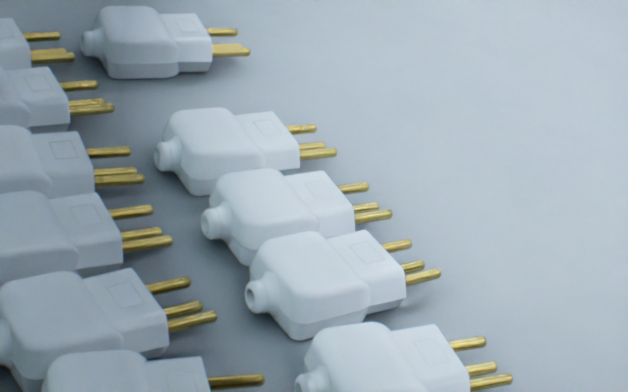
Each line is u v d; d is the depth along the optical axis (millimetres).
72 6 598
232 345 420
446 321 458
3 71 501
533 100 627
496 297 478
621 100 650
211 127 498
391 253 487
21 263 409
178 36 561
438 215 517
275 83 580
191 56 561
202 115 504
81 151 466
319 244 448
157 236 444
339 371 394
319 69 602
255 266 440
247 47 604
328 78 597
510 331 462
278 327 434
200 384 376
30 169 446
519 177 559
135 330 394
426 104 597
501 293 481
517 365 446
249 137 501
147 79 557
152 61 552
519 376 441
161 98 546
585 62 680
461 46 661
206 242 465
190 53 561
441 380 405
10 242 409
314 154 517
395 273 448
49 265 414
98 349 384
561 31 709
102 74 551
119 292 404
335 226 473
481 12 705
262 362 417
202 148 484
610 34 721
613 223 544
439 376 405
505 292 482
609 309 489
